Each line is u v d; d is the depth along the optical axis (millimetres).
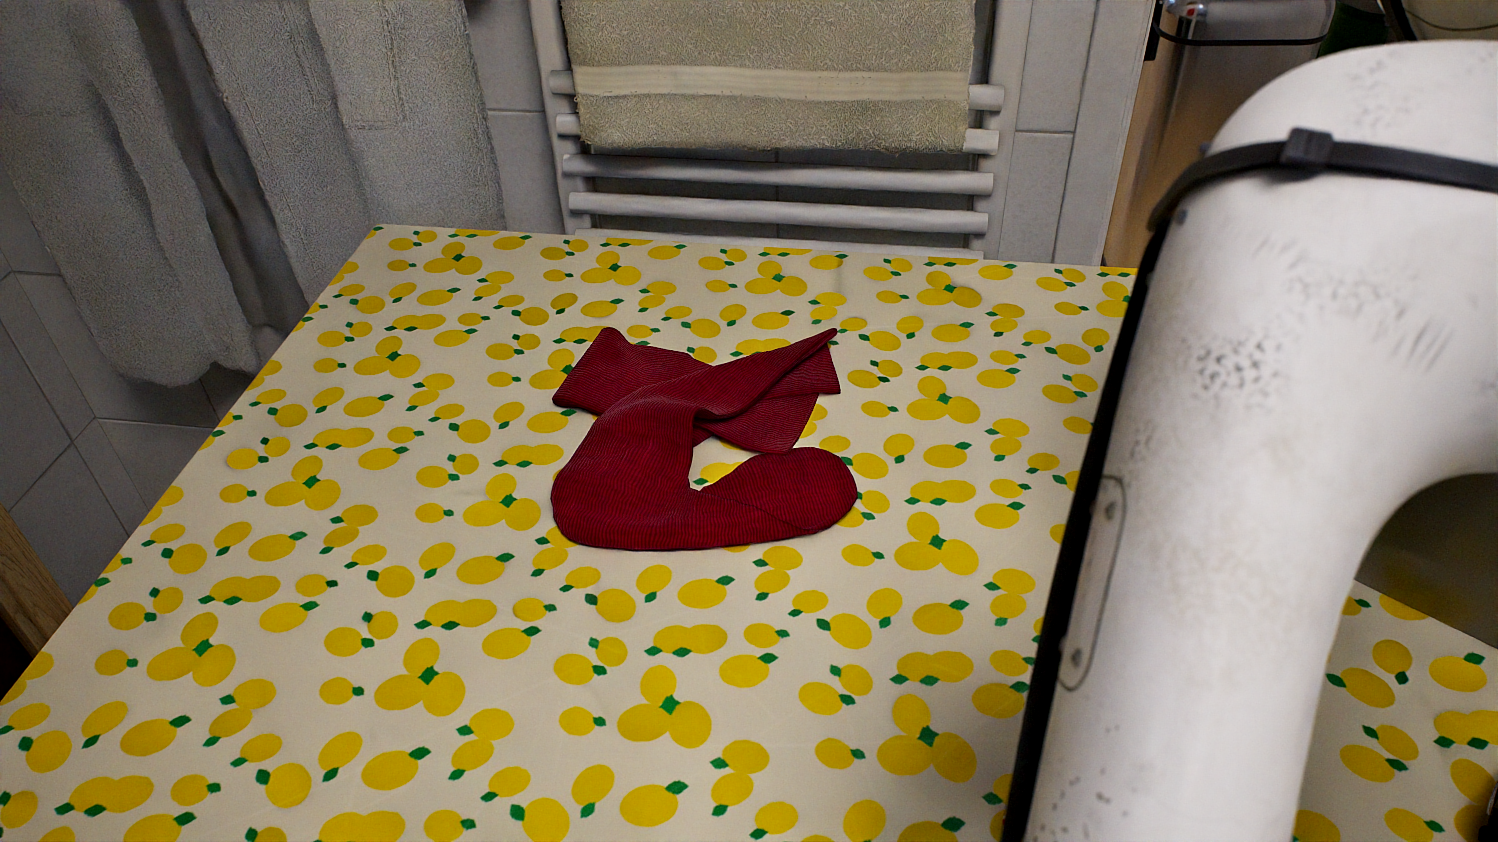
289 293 1300
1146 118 2086
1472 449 198
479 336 874
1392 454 191
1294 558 186
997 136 978
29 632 1488
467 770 583
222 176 1200
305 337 882
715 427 763
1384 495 196
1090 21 994
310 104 1077
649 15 926
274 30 1014
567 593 672
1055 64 1024
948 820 552
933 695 608
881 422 780
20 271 1414
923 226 1044
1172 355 204
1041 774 222
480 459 766
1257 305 191
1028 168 1097
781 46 929
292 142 1092
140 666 642
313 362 857
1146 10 980
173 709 619
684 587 672
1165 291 215
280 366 854
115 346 1281
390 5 988
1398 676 606
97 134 1112
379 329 887
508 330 879
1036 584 664
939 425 775
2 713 621
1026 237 1149
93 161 1122
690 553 693
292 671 636
